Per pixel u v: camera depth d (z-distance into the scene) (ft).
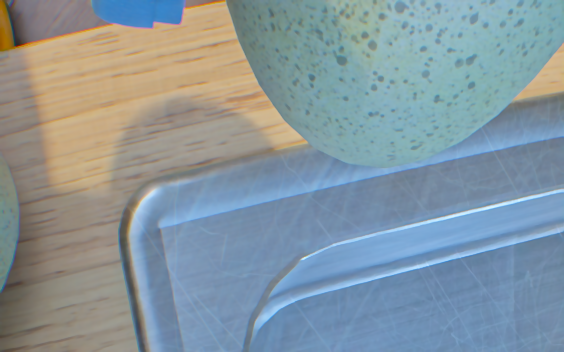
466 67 0.399
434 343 2.094
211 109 1.401
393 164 0.446
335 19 0.382
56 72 1.329
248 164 1.407
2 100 1.305
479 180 1.522
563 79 1.576
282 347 1.993
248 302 1.411
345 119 0.412
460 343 2.112
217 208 1.395
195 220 1.387
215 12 1.402
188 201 1.378
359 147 0.426
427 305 2.089
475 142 1.516
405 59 0.390
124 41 1.360
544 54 0.426
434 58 0.392
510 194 1.539
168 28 1.380
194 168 1.394
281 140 1.434
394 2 0.375
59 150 1.332
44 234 1.326
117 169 1.359
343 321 2.032
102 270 1.352
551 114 1.555
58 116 1.331
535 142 1.552
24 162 1.316
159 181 1.371
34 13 4.065
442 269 2.100
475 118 0.429
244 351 1.413
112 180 1.356
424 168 1.494
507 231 2.085
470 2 0.380
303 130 0.432
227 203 1.399
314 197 1.441
